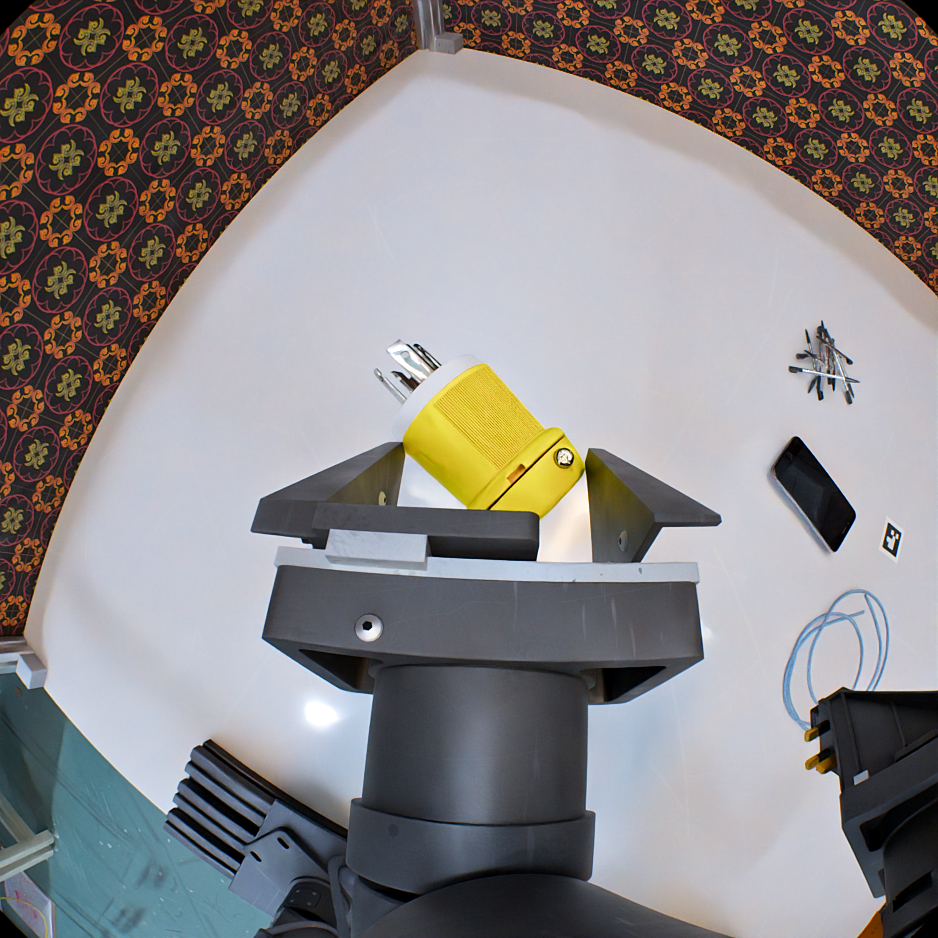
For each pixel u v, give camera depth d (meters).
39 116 0.203
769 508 0.463
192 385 0.514
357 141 0.585
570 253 0.530
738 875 0.369
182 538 0.477
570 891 0.051
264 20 0.353
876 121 0.350
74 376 0.435
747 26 0.354
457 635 0.096
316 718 0.436
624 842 0.395
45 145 0.233
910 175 0.380
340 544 0.104
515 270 0.526
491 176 0.559
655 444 0.481
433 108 0.596
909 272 0.527
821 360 0.472
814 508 0.442
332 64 0.513
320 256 0.541
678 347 0.502
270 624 0.097
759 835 0.381
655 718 0.425
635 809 0.404
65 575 0.472
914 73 0.227
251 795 0.381
